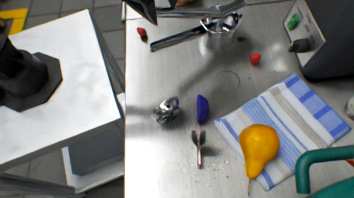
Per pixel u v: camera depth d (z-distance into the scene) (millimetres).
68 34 785
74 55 741
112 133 1162
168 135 493
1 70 581
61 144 633
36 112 654
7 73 600
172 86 547
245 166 414
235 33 608
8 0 2098
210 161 462
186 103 525
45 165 1365
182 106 522
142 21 652
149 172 460
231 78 546
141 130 502
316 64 475
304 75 536
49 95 668
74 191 1135
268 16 628
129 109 528
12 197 1293
